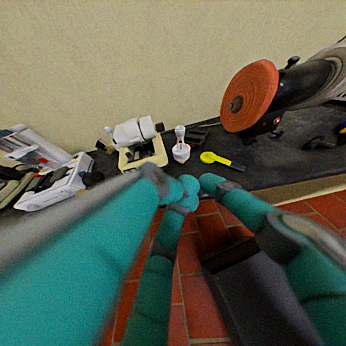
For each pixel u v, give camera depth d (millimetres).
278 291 395
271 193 506
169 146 370
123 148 274
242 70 190
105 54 250
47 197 263
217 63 294
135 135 231
